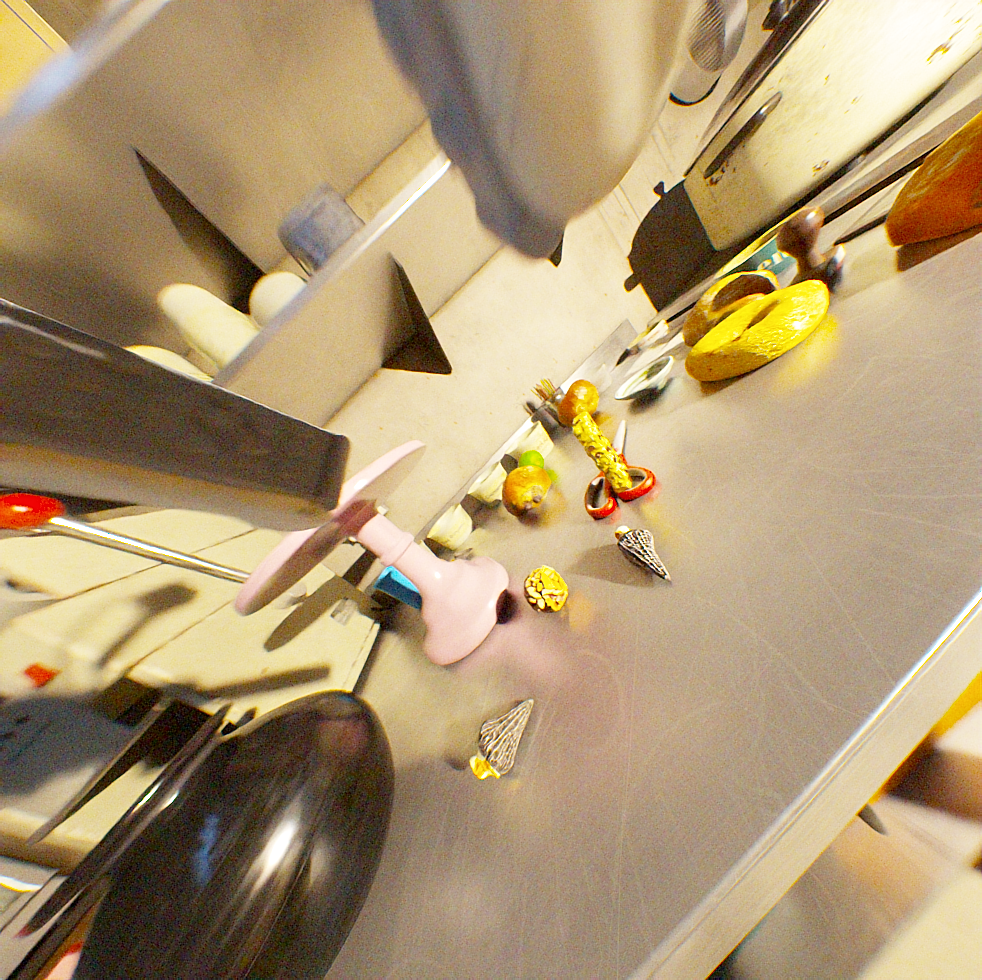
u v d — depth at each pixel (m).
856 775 0.072
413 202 0.305
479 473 0.639
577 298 0.624
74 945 0.344
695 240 0.661
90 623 0.223
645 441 0.277
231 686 0.264
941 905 0.323
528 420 0.641
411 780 0.178
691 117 0.601
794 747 0.076
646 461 0.248
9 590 0.231
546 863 0.098
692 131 0.608
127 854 0.104
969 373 0.107
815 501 0.118
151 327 0.410
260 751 0.133
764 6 0.589
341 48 0.340
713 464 0.181
